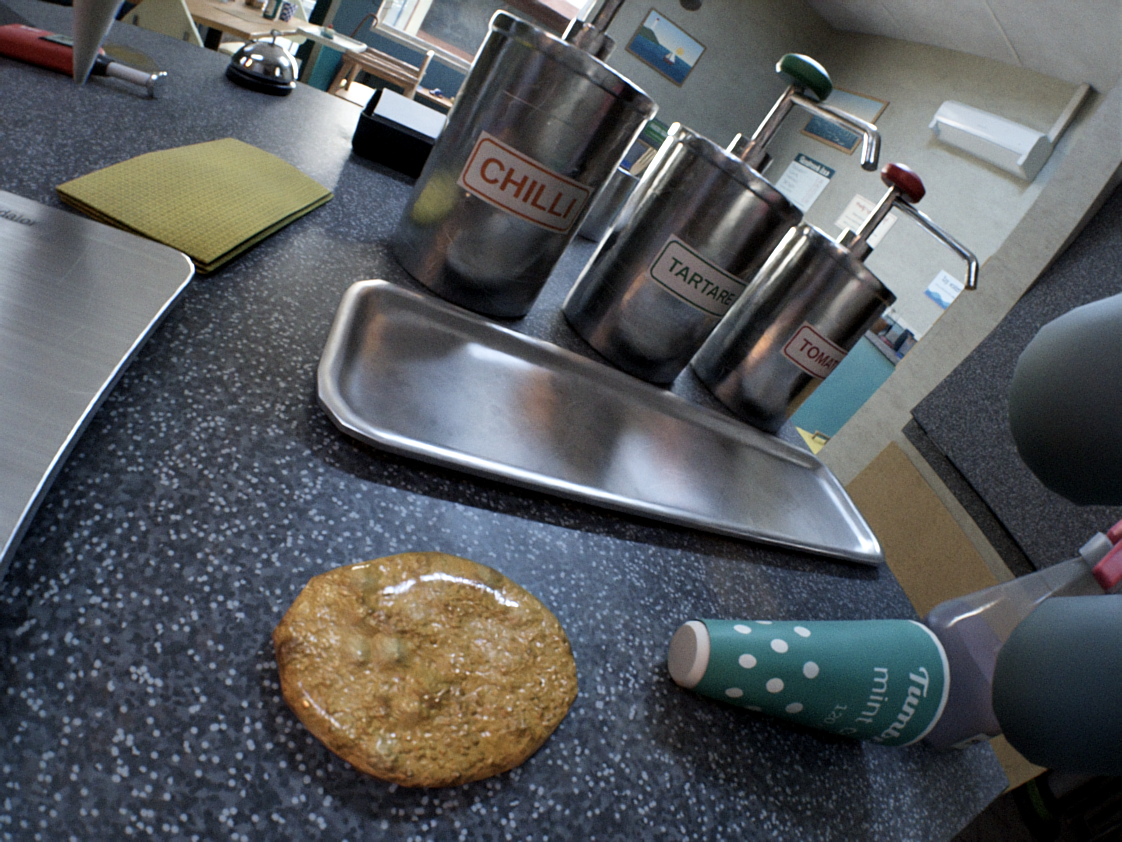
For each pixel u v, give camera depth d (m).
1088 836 1.642
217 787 0.088
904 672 0.183
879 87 3.514
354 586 0.138
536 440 0.261
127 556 0.113
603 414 0.319
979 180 2.638
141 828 0.071
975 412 1.076
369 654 0.126
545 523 0.222
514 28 0.242
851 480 1.380
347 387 0.210
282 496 0.160
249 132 0.363
